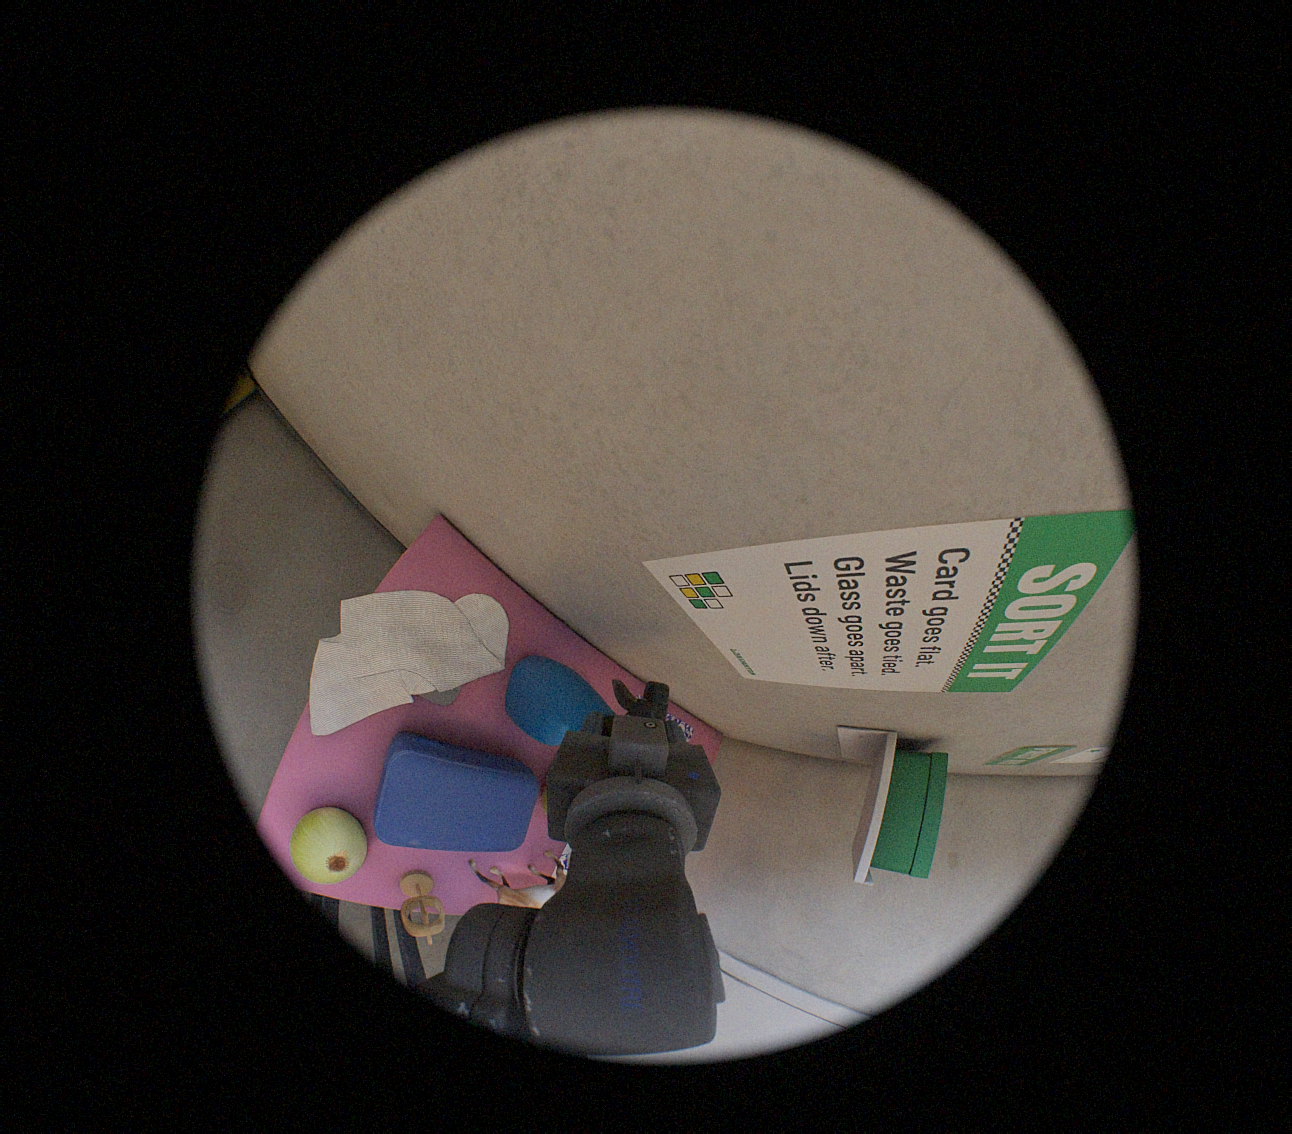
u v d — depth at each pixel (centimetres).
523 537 26.4
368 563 63.8
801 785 65.8
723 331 7.4
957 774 41.4
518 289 7.5
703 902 53.5
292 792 11.5
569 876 7.4
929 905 25.4
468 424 15.6
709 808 12.8
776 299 5.9
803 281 5.1
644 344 8.7
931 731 26.3
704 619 24.8
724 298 6.4
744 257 5.1
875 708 26.7
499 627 36.4
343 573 57.0
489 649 35.0
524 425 14.3
